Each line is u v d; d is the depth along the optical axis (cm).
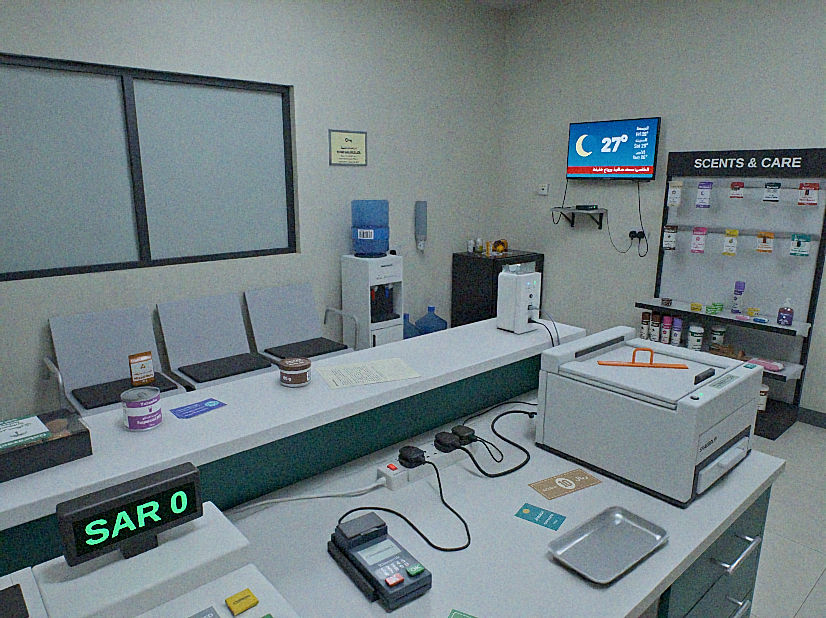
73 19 288.0
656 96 405.4
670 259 412.0
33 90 290.2
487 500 116.4
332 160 401.0
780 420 342.7
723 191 378.7
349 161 410.5
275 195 388.4
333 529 106.8
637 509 113.5
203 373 321.9
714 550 115.9
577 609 87.4
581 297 476.1
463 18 458.3
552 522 109.0
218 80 346.2
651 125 400.7
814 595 216.3
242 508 112.2
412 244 465.3
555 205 481.5
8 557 89.0
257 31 350.6
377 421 135.4
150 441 97.7
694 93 386.2
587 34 437.2
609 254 451.1
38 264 305.0
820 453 326.7
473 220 507.9
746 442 130.1
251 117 367.7
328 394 118.7
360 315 401.4
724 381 120.7
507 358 146.4
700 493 116.0
